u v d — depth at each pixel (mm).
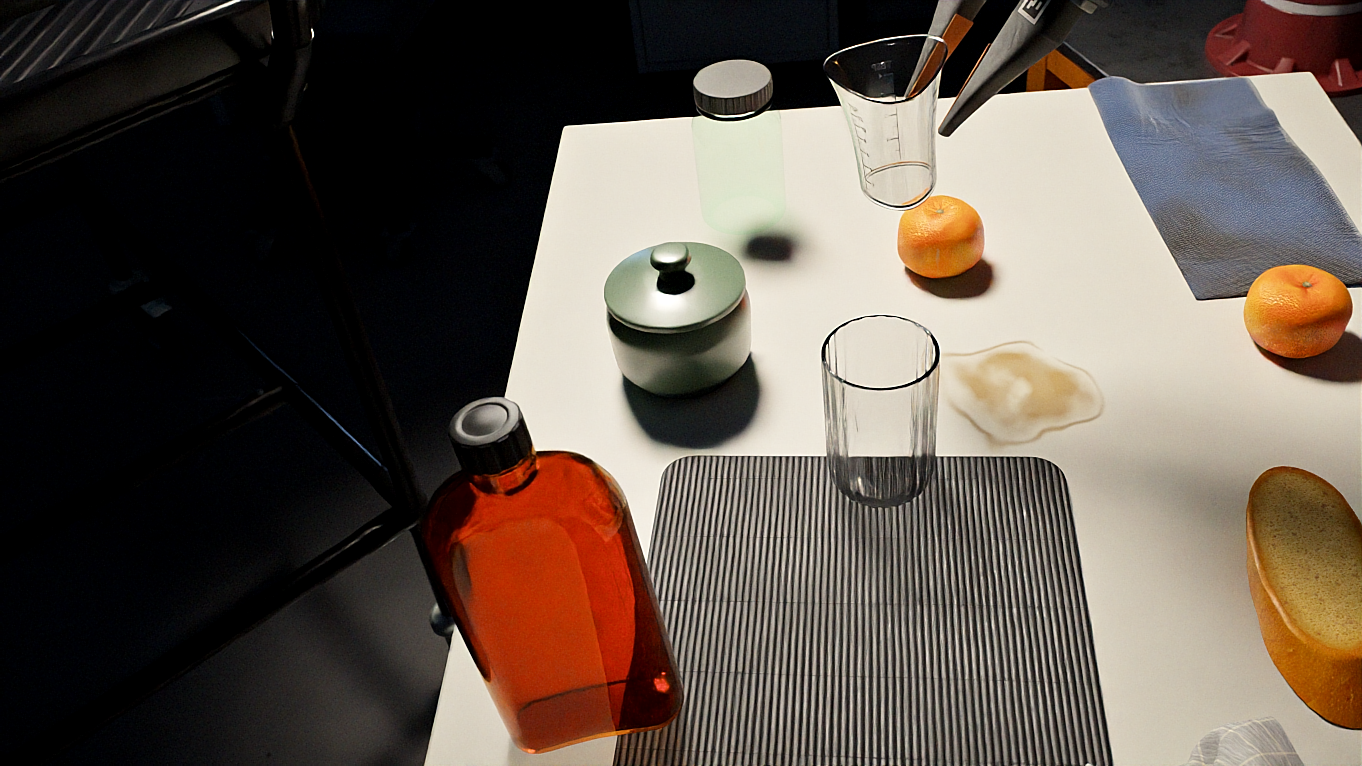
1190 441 764
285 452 1949
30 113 892
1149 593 683
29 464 1991
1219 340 829
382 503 1843
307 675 1622
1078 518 728
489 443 512
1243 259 886
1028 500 737
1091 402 798
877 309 890
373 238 2377
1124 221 938
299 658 1644
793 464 779
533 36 2955
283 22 899
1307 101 1035
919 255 888
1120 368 819
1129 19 1573
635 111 2636
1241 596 675
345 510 1840
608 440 818
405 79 2858
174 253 2410
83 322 1705
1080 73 1534
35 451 2013
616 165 1073
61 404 2097
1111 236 926
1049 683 643
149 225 2497
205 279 2332
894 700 645
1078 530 721
